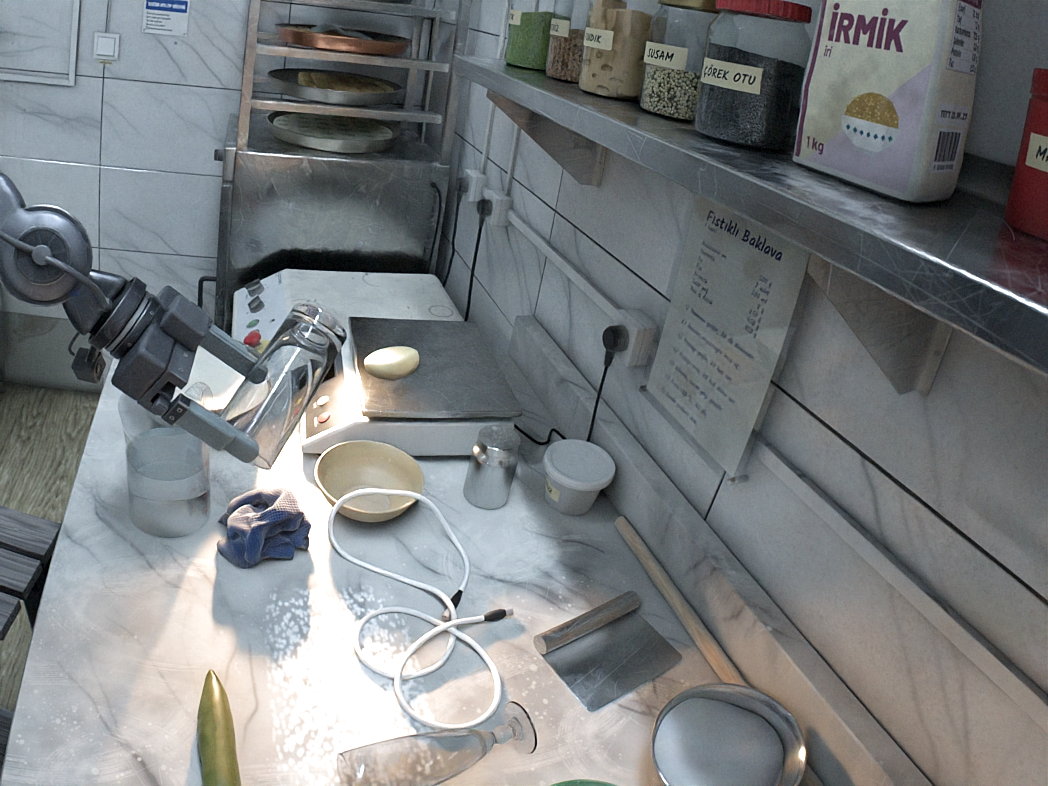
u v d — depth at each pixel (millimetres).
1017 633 252
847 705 366
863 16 407
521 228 1354
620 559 721
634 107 694
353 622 608
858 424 507
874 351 420
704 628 569
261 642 563
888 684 348
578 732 461
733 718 423
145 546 673
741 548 614
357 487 844
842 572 464
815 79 445
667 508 715
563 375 1046
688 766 380
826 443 541
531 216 1341
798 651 454
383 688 520
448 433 909
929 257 262
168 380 470
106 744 397
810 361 591
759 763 359
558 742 450
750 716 420
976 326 224
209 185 2178
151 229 2165
